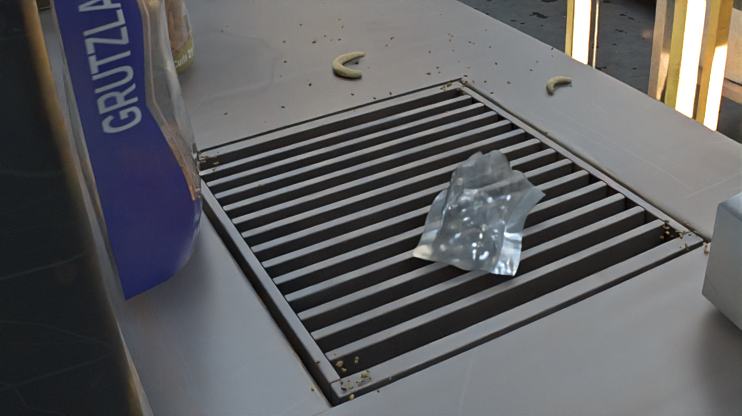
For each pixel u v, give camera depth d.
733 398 0.334
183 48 0.668
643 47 3.001
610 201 0.472
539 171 0.505
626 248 0.442
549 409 0.338
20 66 0.081
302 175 0.522
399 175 0.516
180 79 0.662
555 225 0.456
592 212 0.466
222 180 0.517
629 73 2.804
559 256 0.443
